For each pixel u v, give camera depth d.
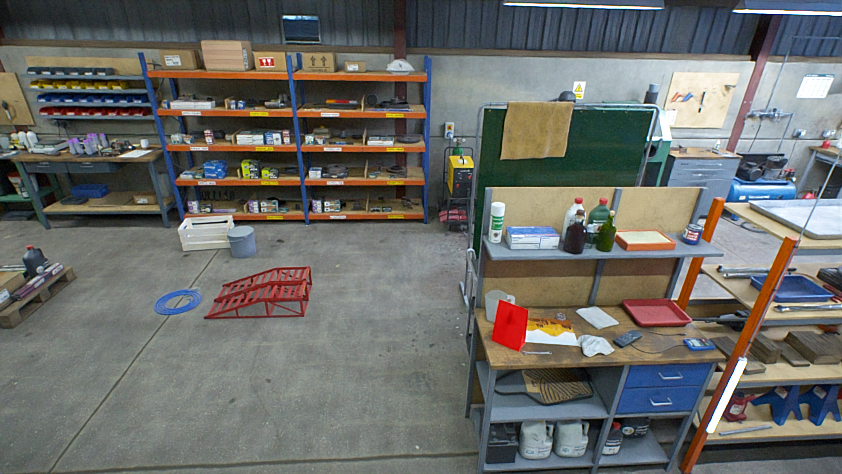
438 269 4.548
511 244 2.062
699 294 4.232
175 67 4.679
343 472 2.469
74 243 4.879
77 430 2.678
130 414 2.796
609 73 5.440
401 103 5.124
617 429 2.411
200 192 5.776
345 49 5.214
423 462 2.537
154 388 2.997
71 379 3.053
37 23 4.953
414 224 5.559
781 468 2.557
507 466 2.418
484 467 2.410
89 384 3.015
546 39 5.392
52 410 2.810
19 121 5.193
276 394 2.974
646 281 2.453
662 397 2.223
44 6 4.865
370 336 3.548
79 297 3.945
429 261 4.698
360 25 5.175
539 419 2.234
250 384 3.050
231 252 4.776
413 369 3.220
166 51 4.599
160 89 5.160
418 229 5.426
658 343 2.179
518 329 2.069
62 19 4.934
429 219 5.713
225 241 4.822
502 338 2.129
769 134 5.966
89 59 4.942
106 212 5.137
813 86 5.698
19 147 5.119
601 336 2.218
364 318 3.763
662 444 2.686
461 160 5.229
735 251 5.084
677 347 2.155
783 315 2.014
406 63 4.782
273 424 2.752
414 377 3.147
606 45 5.474
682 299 2.501
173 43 5.056
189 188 5.741
